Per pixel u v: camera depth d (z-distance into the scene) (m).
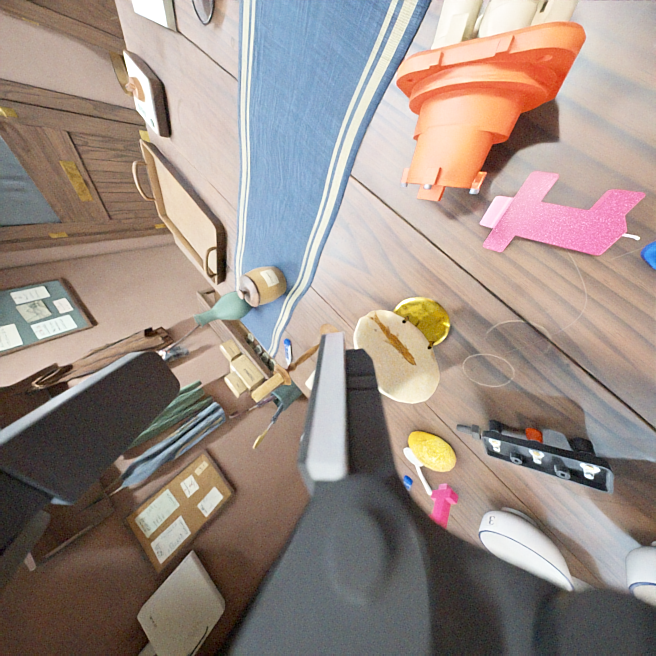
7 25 1.030
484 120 0.109
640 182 0.122
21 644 0.892
